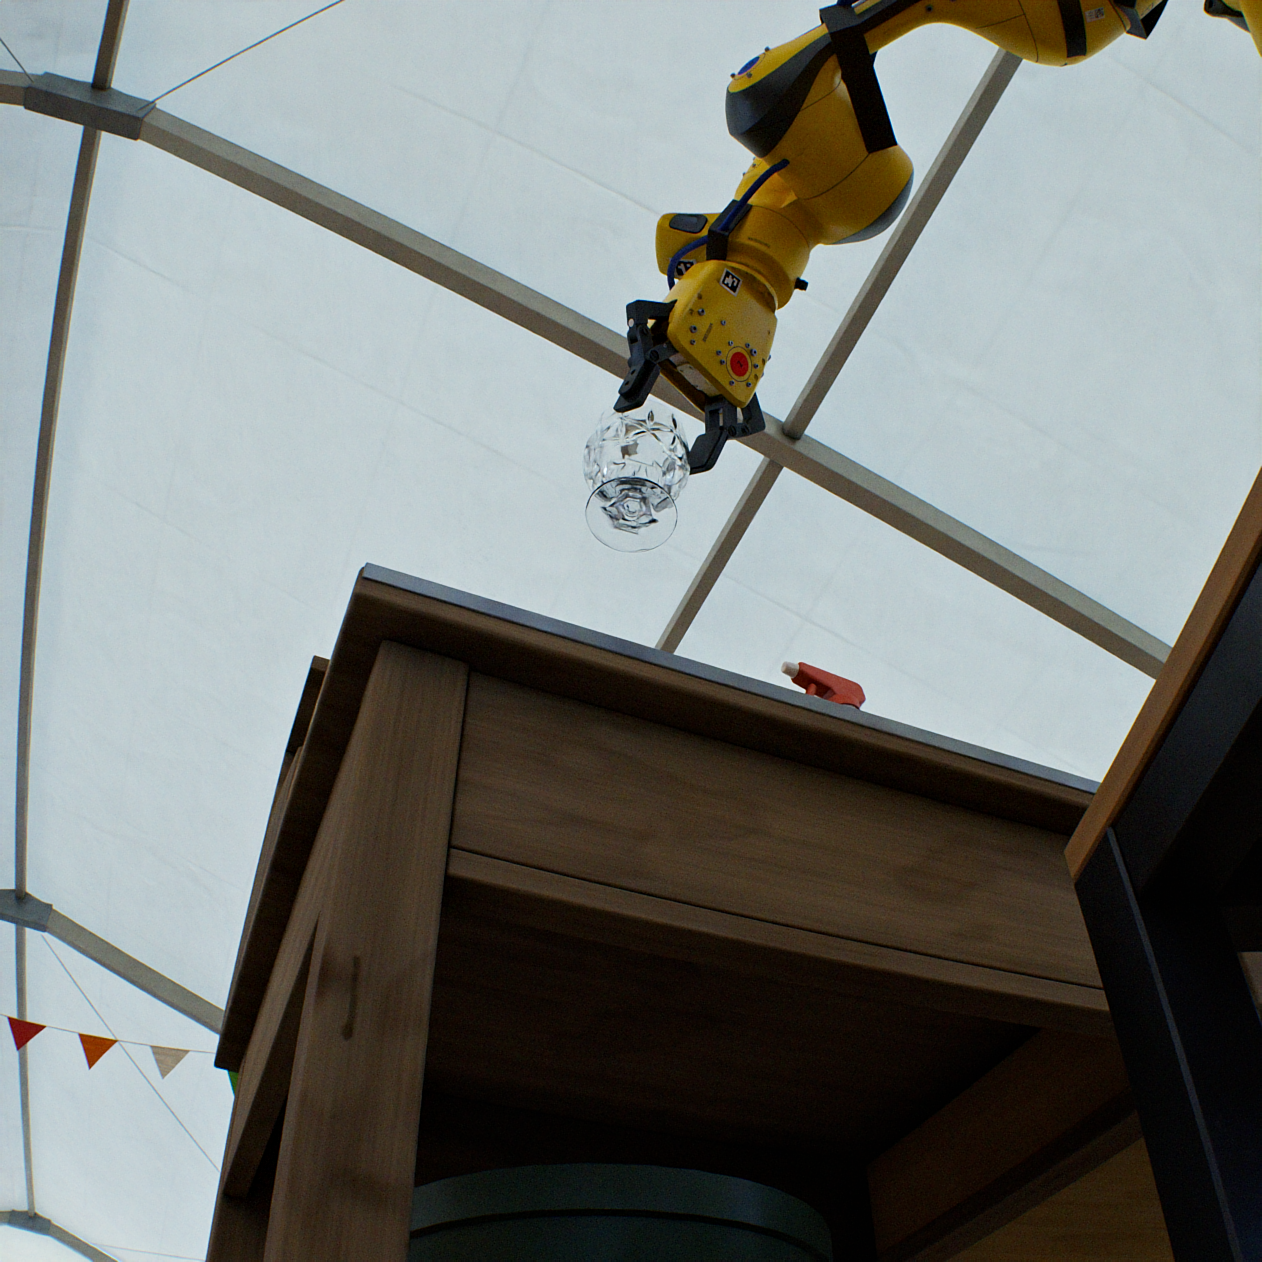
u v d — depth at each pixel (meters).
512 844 0.529
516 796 0.550
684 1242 0.503
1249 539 0.328
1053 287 2.648
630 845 0.557
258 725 4.199
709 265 0.984
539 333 2.944
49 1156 7.563
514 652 0.590
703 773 0.610
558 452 3.265
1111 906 0.397
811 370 2.950
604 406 3.154
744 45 2.520
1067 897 0.657
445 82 2.745
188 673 4.148
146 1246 8.029
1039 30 0.861
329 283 3.150
